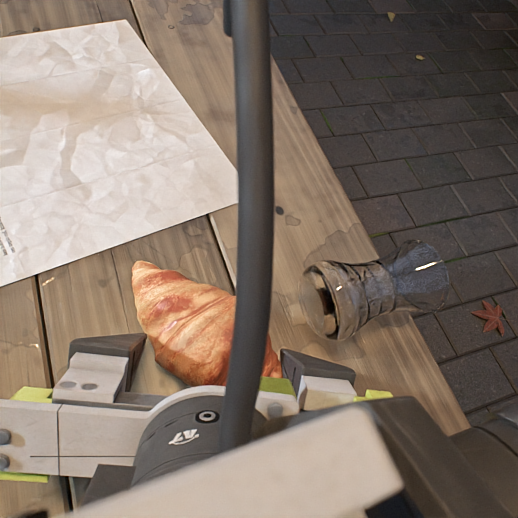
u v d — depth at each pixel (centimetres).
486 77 185.1
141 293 26.4
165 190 32.7
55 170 31.7
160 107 36.8
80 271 28.4
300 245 32.7
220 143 36.3
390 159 149.4
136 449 16.7
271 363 25.1
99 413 16.3
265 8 6.5
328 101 157.6
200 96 38.6
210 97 38.7
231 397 7.2
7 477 17.0
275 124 38.6
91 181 31.8
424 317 120.4
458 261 132.5
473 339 120.0
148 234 30.7
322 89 160.3
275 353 26.1
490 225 142.5
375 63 174.7
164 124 35.9
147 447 14.6
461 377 113.5
